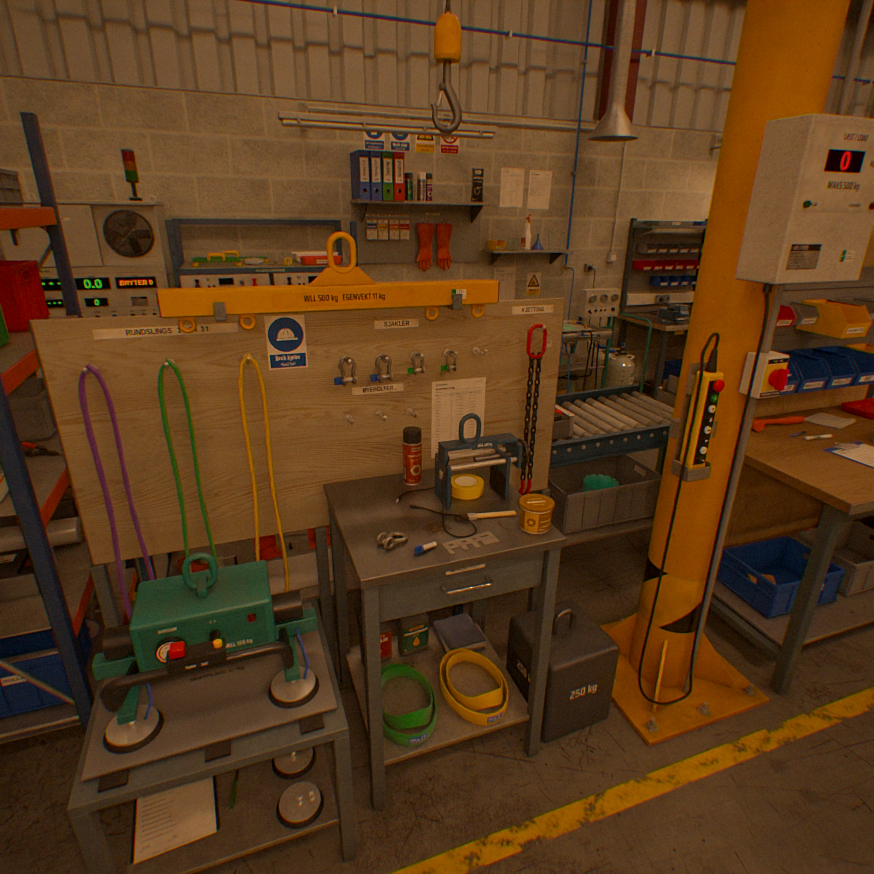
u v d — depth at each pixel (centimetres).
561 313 205.2
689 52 484.9
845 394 283.2
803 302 246.7
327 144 402.6
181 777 132.6
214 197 389.9
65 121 347.6
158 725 142.3
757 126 152.4
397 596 153.8
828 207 144.4
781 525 303.8
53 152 350.9
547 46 446.0
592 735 205.4
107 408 163.5
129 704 139.3
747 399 165.3
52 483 177.8
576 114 472.3
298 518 197.6
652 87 487.3
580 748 200.3
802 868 164.4
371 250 438.2
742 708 214.8
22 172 349.2
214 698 151.7
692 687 223.8
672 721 208.6
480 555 155.0
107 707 121.2
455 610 254.5
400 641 215.0
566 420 252.1
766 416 266.3
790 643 215.9
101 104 350.8
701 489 191.1
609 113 433.1
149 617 139.7
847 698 222.8
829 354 253.3
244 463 183.7
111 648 142.9
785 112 148.6
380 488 191.6
